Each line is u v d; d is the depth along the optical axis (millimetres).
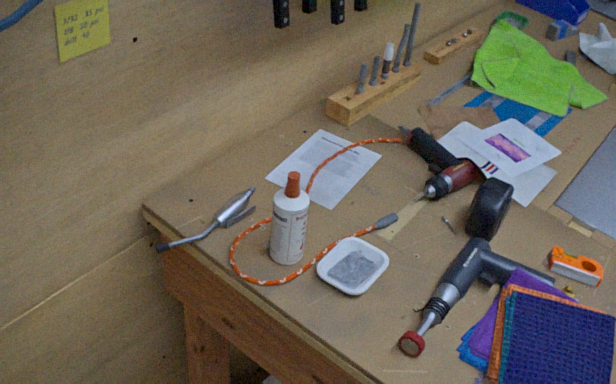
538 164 1173
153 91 920
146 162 985
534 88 1380
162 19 862
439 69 1411
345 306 885
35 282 917
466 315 889
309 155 1129
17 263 870
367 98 1217
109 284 1057
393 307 890
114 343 1150
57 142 825
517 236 1022
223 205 1015
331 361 855
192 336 1210
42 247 895
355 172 1105
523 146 1212
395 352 833
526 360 791
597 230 1051
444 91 1339
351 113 1193
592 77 1476
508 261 920
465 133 1224
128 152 943
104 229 984
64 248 933
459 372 815
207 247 945
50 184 851
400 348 838
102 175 923
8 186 794
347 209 1034
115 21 800
